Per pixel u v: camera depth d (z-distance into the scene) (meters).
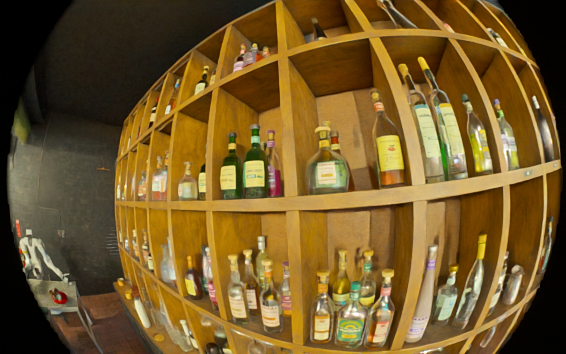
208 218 0.642
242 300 0.581
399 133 0.433
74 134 1.548
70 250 1.227
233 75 0.668
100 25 0.464
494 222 0.245
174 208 0.758
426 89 0.600
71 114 1.383
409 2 0.368
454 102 0.440
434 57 0.417
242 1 0.943
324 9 0.687
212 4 0.906
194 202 0.685
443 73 0.443
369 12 0.648
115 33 0.703
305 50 0.527
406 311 0.312
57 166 1.186
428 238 0.563
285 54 0.562
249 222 0.835
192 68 0.927
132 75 1.452
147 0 0.566
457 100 0.411
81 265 1.372
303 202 0.483
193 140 0.961
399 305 0.372
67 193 1.411
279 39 0.589
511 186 0.297
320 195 0.464
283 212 0.875
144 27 0.857
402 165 0.406
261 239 0.815
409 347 0.266
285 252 0.849
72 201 1.511
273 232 0.888
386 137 0.418
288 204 0.501
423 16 0.347
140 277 1.174
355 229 0.718
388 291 0.377
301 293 0.457
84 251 1.551
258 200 0.546
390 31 0.389
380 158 0.434
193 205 0.687
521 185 0.218
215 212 0.651
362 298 0.510
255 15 0.732
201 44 0.894
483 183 0.255
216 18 1.085
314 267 0.574
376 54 0.423
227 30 0.779
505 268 0.217
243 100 0.854
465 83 0.314
